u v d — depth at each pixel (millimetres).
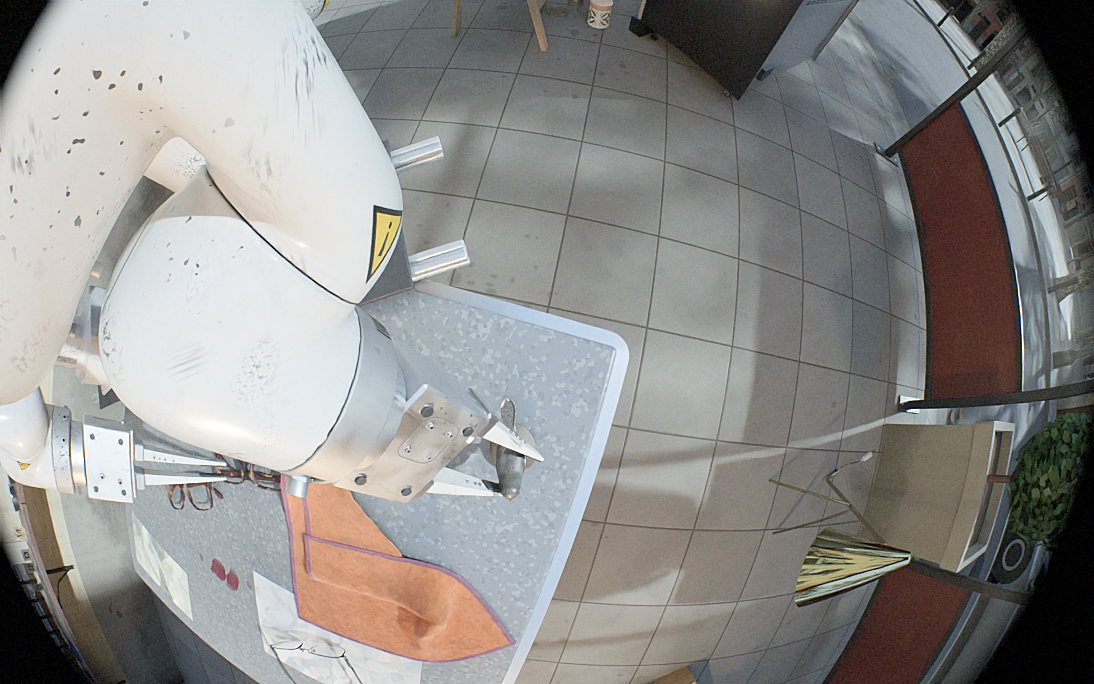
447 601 286
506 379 341
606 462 1016
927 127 864
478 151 1194
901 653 380
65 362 201
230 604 280
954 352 776
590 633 905
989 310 584
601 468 1013
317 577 292
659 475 1006
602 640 898
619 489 1001
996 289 544
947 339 829
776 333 1078
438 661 280
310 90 52
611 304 1098
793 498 974
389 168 94
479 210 1153
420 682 273
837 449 998
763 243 1135
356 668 273
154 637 638
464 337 348
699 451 1017
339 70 61
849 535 525
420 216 1152
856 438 1002
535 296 1103
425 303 354
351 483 148
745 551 946
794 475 990
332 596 294
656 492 997
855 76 1361
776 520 962
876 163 1228
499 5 1361
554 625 914
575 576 950
